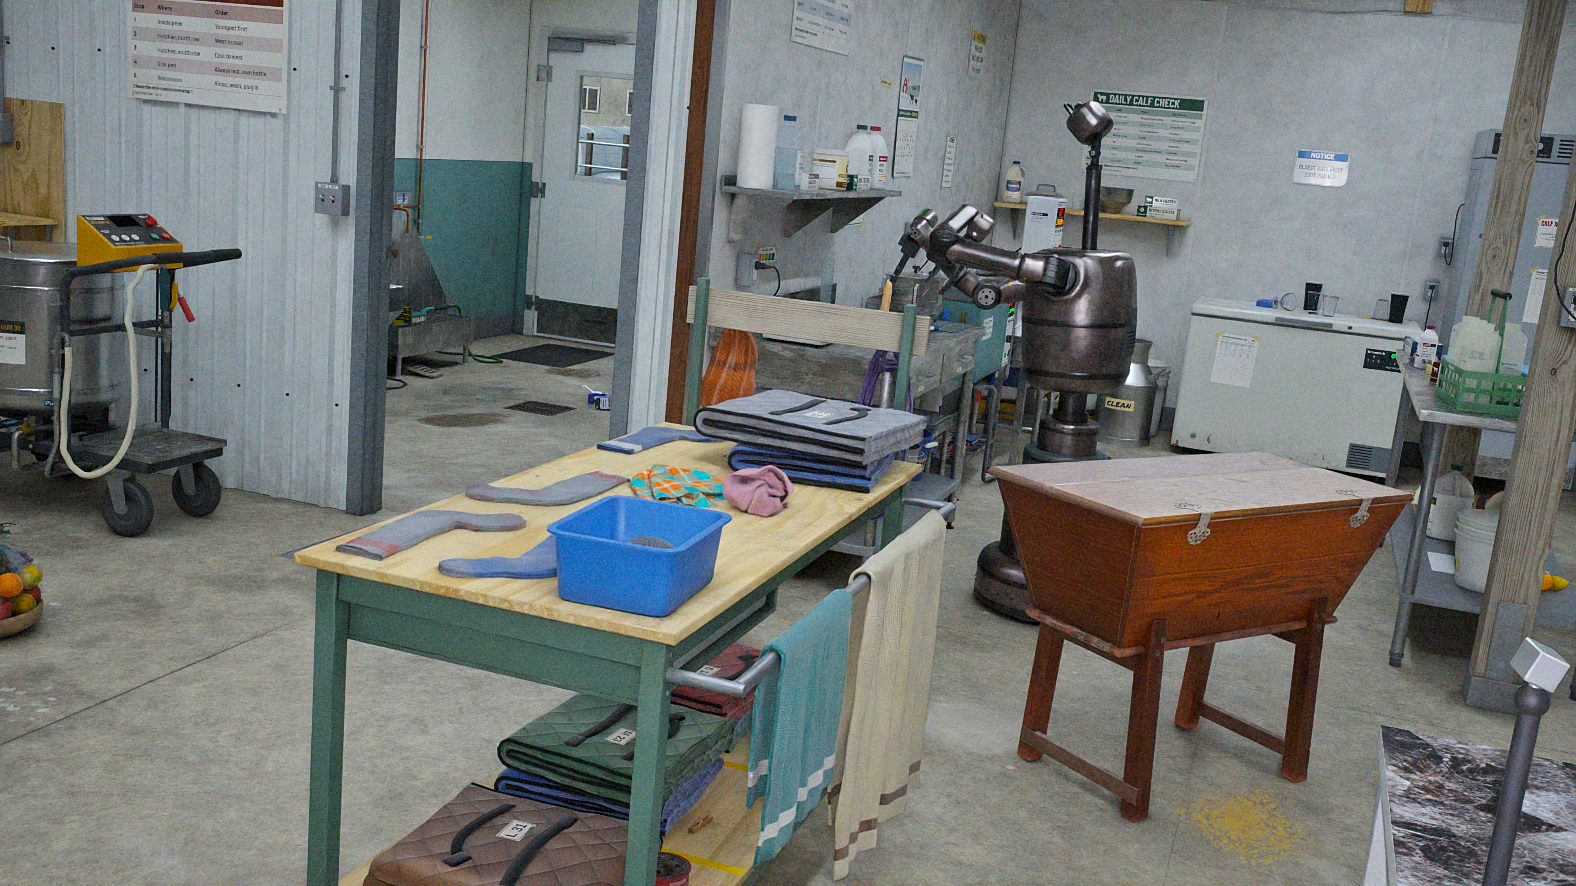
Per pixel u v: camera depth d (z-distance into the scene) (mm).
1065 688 4604
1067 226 9289
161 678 4032
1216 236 8998
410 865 2509
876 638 2785
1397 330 8057
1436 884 1624
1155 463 4053
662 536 2421
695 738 2974
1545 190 7691
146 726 3729
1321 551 3871
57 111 5916
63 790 3362
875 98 6647
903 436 3215
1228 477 3958
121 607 4535
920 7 7098
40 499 5574
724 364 3653
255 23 5546
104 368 5389
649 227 5163
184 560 5029
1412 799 1844
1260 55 8750
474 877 2500
